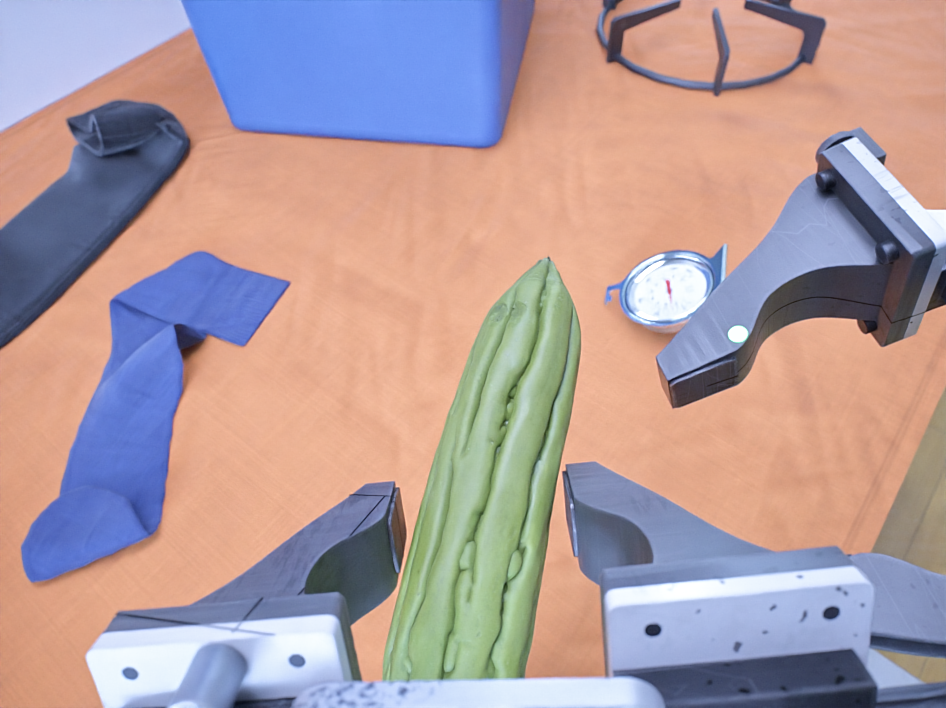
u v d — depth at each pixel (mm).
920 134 521
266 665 113
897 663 956
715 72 582
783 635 111
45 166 547
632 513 154
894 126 528
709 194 490
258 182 521
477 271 455
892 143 516
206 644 112
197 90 603
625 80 581
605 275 447
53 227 489
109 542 339
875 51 592
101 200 505
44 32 569
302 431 387
